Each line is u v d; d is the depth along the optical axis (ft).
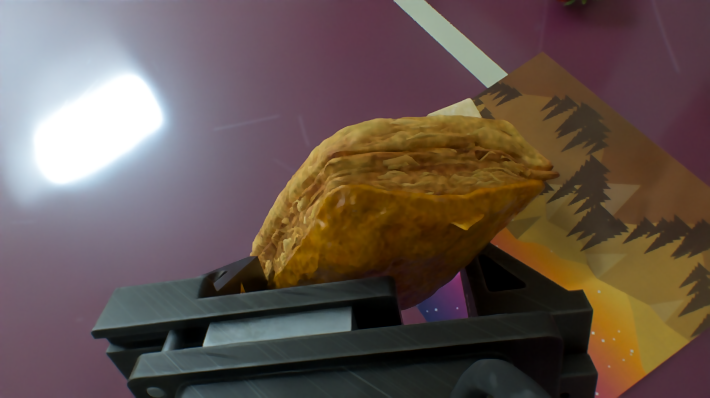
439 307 1.214
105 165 1.637
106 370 1.322
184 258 1.424
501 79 1.468
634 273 1.160
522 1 1.589
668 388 1.052
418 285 0.494
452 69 1.527
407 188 0.396
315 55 1.665
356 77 1.589
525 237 1.248
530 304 0.462
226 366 0.374
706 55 1.375
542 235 1.241
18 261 1.537
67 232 1.548
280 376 0.371
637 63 1.407
